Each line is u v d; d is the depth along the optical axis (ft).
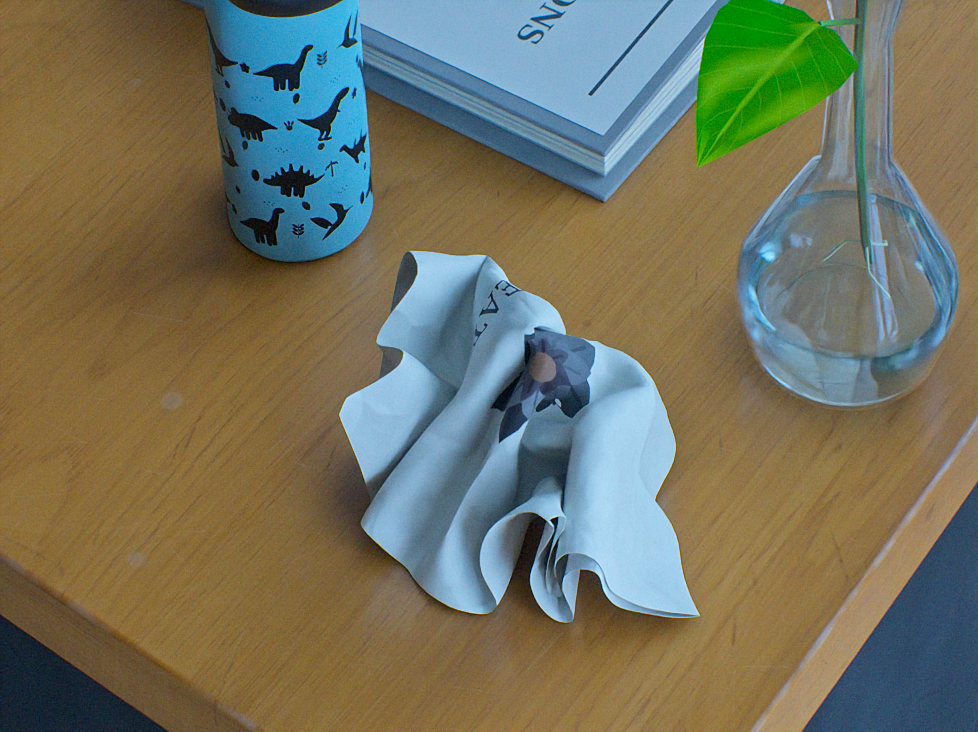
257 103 3.832
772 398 3.791
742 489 3.671
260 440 3.771
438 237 4.057
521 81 4.155
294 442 3.766
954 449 3.709
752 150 4.173
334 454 3.747
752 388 3.807
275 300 3.973
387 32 4.258
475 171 4.161
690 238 4.034
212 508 3.683
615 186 4.110
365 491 3.695
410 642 3.503
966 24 4.381
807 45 3.332
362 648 3.499
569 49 4.196
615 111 4.093
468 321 3.693
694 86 4.273
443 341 3.679
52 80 4.366
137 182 4.175
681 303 3.935
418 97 4.279
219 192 4.150
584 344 3.557
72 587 3.590
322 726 3.410
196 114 4.287
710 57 3.335
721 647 3.477
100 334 3.936
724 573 3.566
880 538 3.598
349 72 3.864
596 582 3.564
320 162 3.910
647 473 3.623
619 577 3.460
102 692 3.922
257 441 3.770
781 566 3.570
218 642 3.514
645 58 4.169
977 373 3.810
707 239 4.031
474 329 3.591
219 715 3.455
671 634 3.496
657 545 3.552
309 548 3.625
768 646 3.475
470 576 3.541
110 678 3.612
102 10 4.495
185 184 4.167
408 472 3.567
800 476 3.684
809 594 3.534
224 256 4.046
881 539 3.596
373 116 4.265
